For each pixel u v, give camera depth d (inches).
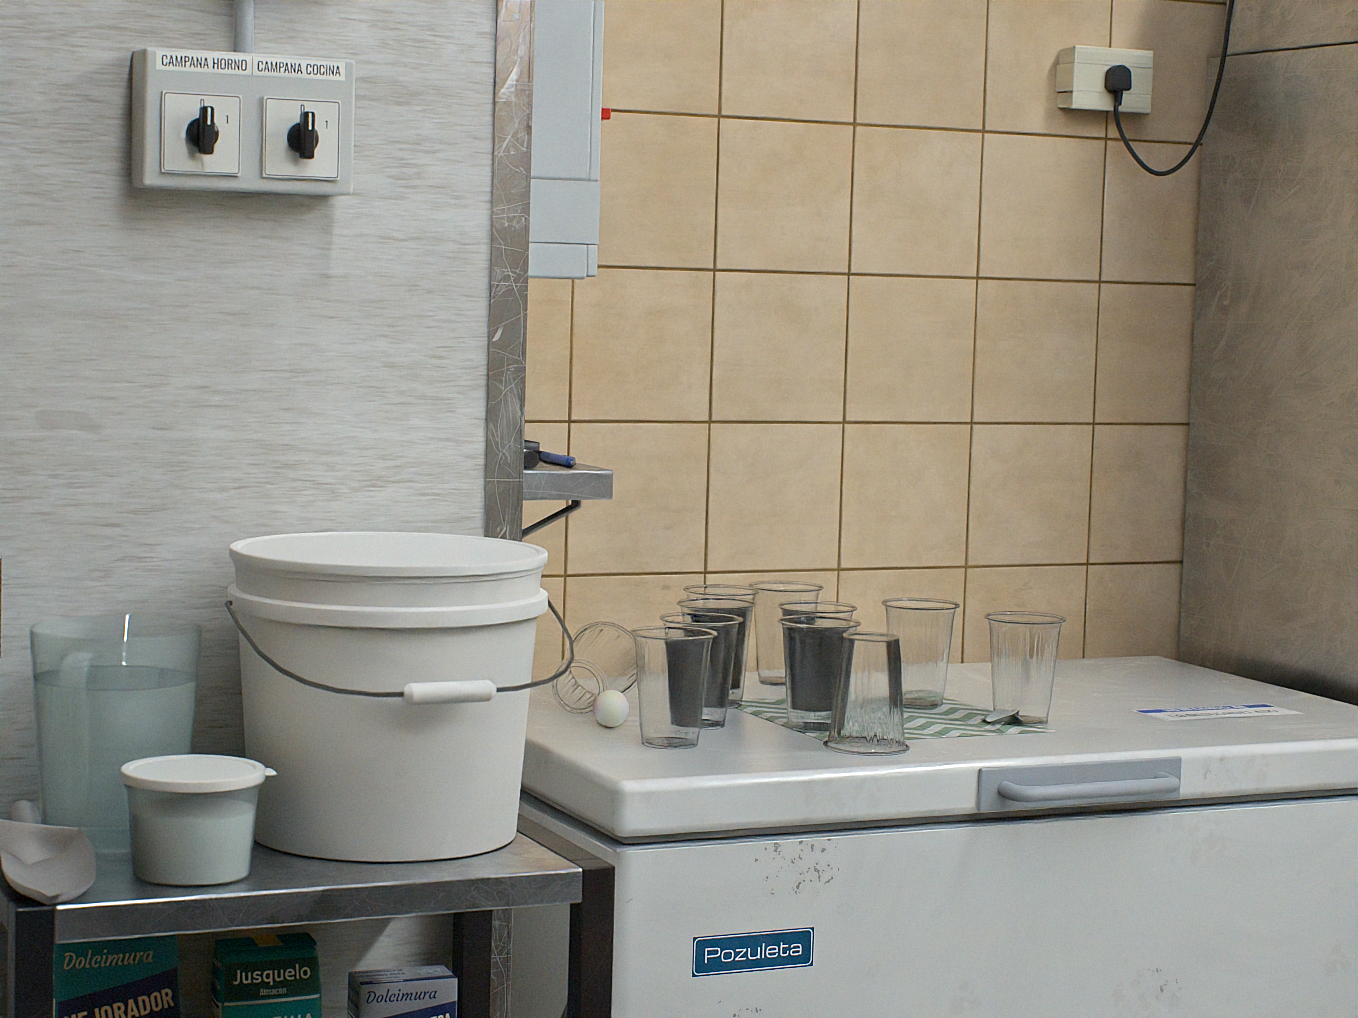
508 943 99.80
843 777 108.36
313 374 94.73
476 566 86.04
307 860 86.75
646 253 133.14
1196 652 146.14
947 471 141.59
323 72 91.85
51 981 79.82
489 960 98.08
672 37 132.67
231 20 92.34
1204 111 145.04
